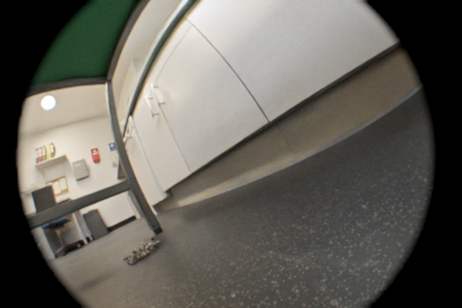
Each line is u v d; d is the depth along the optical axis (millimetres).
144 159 925
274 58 311
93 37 214
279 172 431
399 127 108
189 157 622
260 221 190
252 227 184
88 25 148
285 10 227
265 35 297
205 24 389
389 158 93
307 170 285
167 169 777
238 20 318
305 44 247
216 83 442
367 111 243
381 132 158
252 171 526
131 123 948
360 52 163
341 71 220
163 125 693
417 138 52
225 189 630
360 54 166
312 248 84
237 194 453
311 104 346
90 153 1896
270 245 122
